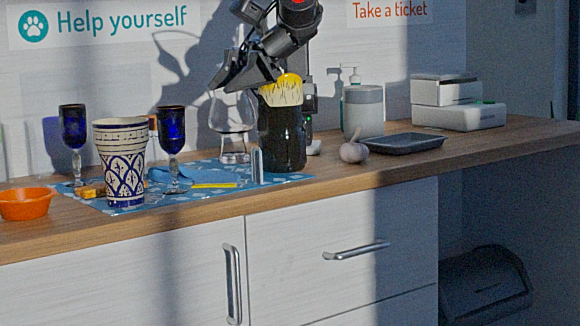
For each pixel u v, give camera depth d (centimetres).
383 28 208.4
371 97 177.4
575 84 371.5
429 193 162.6
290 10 132.7
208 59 179.4
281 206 138.5
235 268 132.7
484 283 195.6
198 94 179.0
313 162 160.9
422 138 177.4
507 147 171.8
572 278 205.4
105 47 164.8
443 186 227.4
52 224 120.9
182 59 175.6
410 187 159.2
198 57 177.8
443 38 221.7
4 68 153.3
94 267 122.0
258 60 132.9
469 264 198.8
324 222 147.4
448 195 229.1
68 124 142.8
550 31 366.1
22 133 157.0
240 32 183.3
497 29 390.3
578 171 199.8
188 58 176.4
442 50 222.0
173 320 131.3
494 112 193.8
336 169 153.4
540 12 368.9
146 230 123.9
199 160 166.5
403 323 163.1
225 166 159.3
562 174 203.7
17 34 153.8
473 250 214.4
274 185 141.8
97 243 119.4
